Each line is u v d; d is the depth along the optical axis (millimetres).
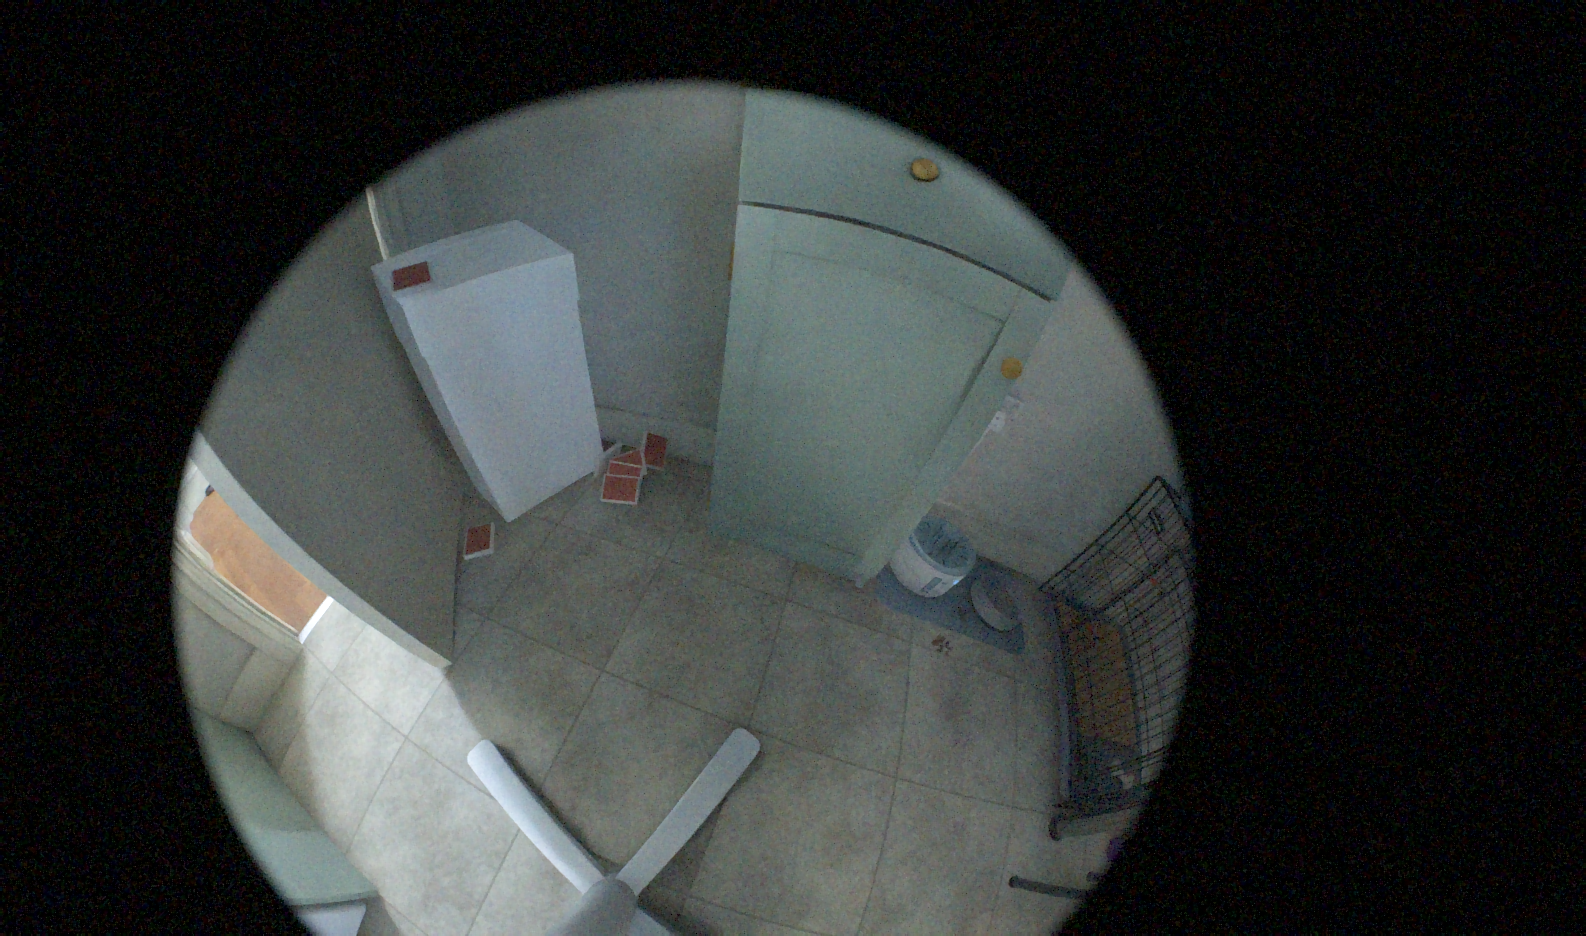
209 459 171
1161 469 401
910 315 329
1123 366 335
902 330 348
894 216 244
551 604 749
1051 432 539
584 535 859
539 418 750
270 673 565
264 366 230
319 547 349
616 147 408
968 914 405
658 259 602
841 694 653
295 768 498
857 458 521
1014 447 613
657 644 705
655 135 377
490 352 569
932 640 718
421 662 662
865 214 255
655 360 812
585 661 681
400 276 398
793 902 456
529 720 612
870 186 226
